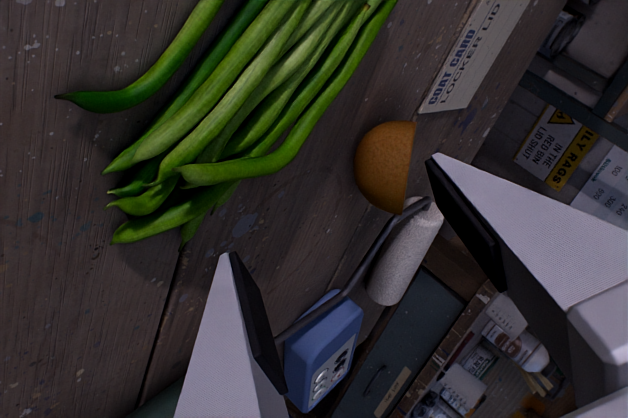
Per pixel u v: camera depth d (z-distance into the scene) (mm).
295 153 242
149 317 289
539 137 1922
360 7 244
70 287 230
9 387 241
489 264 125
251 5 200
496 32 386
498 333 1859
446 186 134
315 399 542
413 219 454
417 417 1856
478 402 2150
